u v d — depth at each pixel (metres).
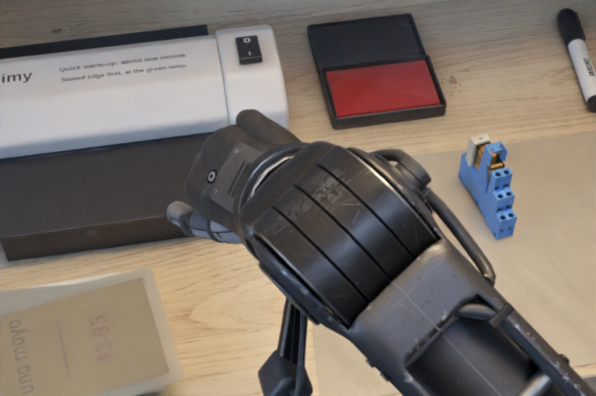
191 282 0.853
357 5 1.078
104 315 0.793
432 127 0.965
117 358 0.768
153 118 0.885
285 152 0.486
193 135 0.905
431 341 0.411
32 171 0.879
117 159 0.887
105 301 0.801
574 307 0.834
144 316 0.792
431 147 0.949
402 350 0.405
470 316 0.410
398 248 0.406
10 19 1.066
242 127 0.558
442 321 0.407
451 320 0.412
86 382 0.755
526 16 1.066
